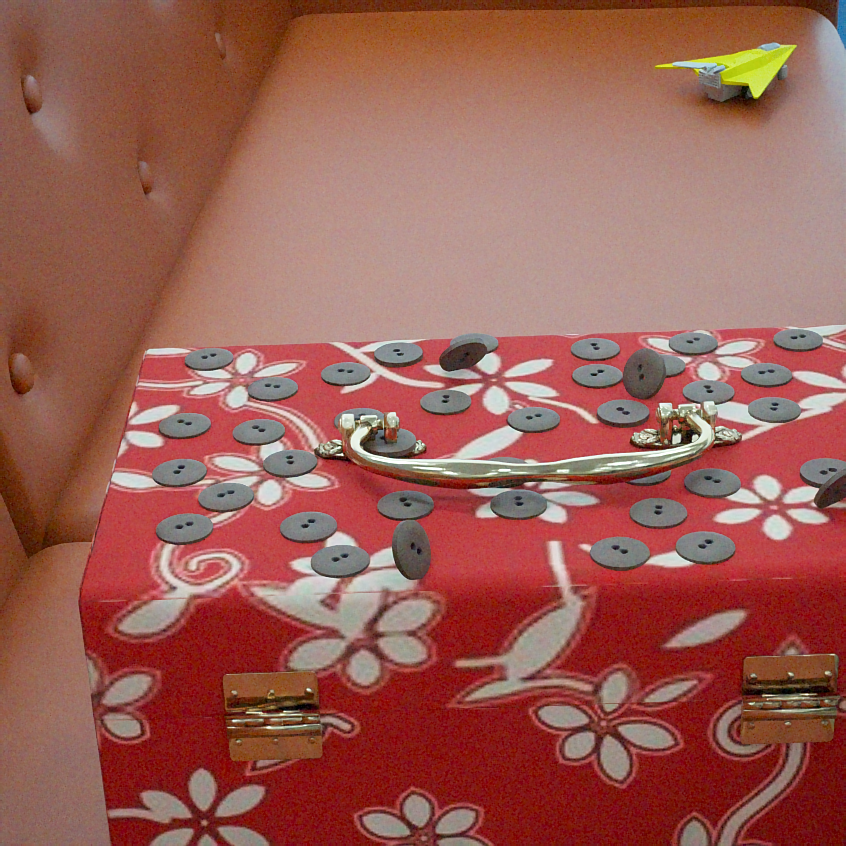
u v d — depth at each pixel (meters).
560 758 0.695
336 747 0.692
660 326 1.243
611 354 0.812
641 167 1.497
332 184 1.490
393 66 1.746
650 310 1.264
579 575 0.666
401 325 1.261
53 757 0.870
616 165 1.501
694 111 1.611
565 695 0.683
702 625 0.670
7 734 0.887
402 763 0.696
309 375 0.808
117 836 0.709
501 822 0.708
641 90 1.663
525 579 0.666
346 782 0.699
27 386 1.113
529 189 1.464
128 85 1.363
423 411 0.776
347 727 0.688
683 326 1.242
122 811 0.704
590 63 1.734
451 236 1.390
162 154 1.420
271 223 1.424
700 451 0.715
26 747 0.878
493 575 0.667
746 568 0.666
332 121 1.621
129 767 0.696
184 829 0.708
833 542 0.678
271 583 0.668
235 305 1.298
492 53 1.769
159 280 1.342
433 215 1.427
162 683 0.680
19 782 0.855
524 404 0.778
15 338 1.111
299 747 0.691
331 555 0.678
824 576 0.664
